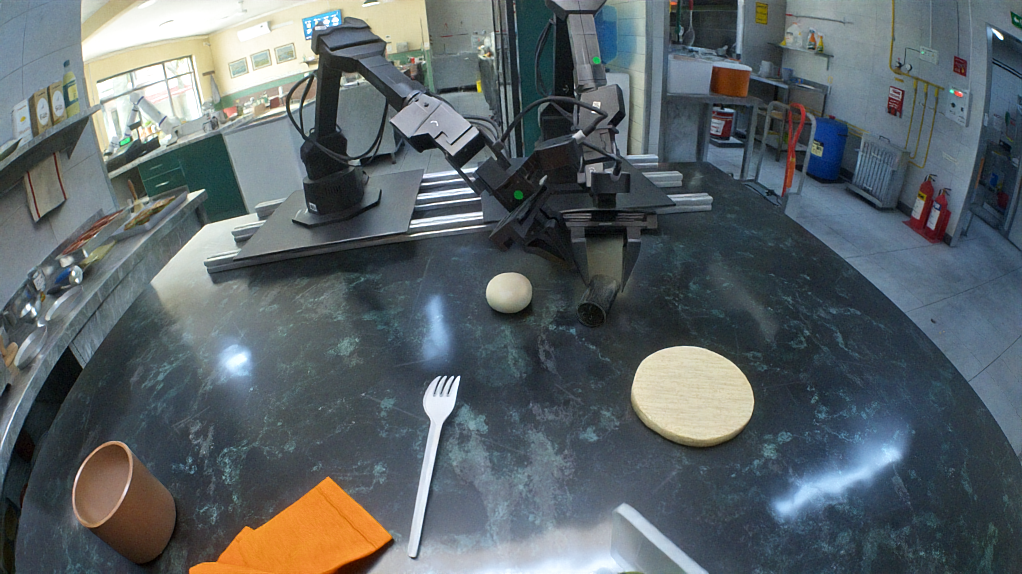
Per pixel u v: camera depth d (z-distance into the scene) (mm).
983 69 1378
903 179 2639
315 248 755
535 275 647
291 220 829
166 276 750
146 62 4952
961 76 1671
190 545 278
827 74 3356
